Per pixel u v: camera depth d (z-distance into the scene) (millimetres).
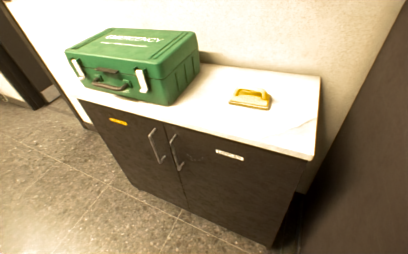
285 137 516
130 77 649
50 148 1830
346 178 597
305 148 484
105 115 837
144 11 841
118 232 1217
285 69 737
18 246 1225
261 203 738
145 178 1123
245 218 882
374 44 576
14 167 1709
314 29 617
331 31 601
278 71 753
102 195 1414
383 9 522
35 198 1460
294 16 618
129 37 753
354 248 450
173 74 633
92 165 1626
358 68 632
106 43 734
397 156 373
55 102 2410
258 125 558
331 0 556
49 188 1510
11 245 1234
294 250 1034
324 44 631
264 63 757
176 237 1158
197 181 856
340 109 742
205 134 619
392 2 507
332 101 736
